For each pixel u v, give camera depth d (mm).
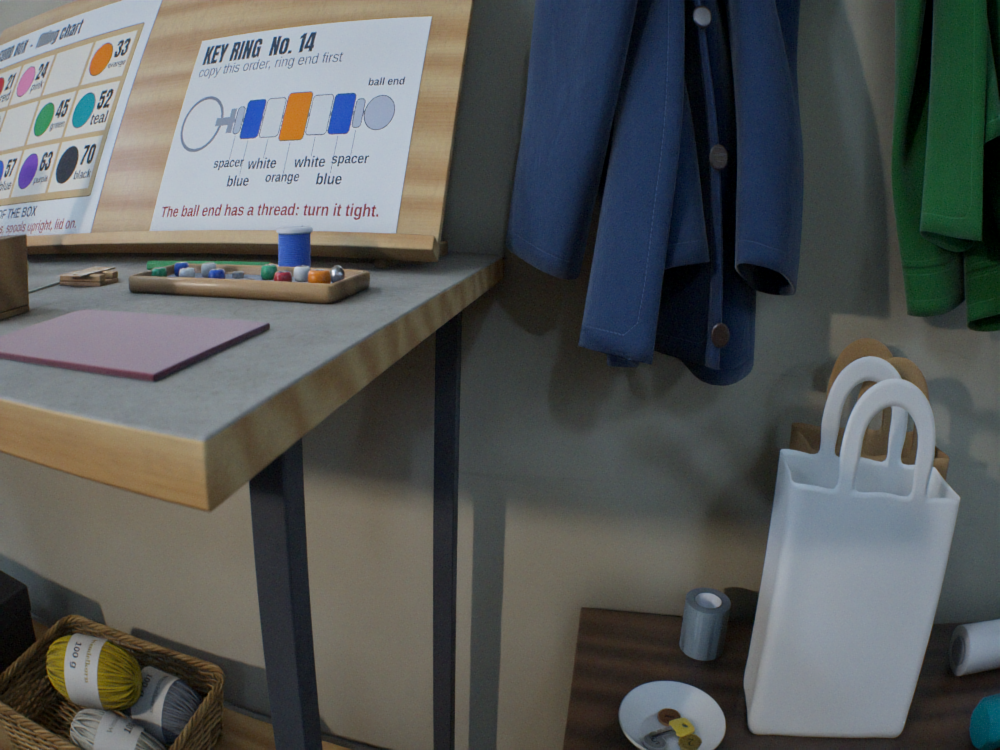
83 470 226
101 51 751
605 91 576
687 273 631
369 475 879
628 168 577
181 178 670
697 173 581
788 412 763
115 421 219
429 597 895
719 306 590
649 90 566
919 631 540
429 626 903
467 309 816
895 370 587
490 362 822
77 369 273
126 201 679
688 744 585
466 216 797
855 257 715
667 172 556
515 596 871
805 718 586
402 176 624
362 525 894
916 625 541
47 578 1065
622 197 579
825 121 695
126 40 744
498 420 833
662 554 824
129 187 683
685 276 634
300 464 375
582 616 812
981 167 491
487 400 831
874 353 686
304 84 669
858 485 618
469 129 778
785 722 592
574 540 842
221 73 694
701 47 561
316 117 656
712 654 723
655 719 625
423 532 879
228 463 227
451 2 664
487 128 774
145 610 1012
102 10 773
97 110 724
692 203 570
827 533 553
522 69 754
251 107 674
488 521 859
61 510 1020
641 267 567
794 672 582
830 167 704
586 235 640
